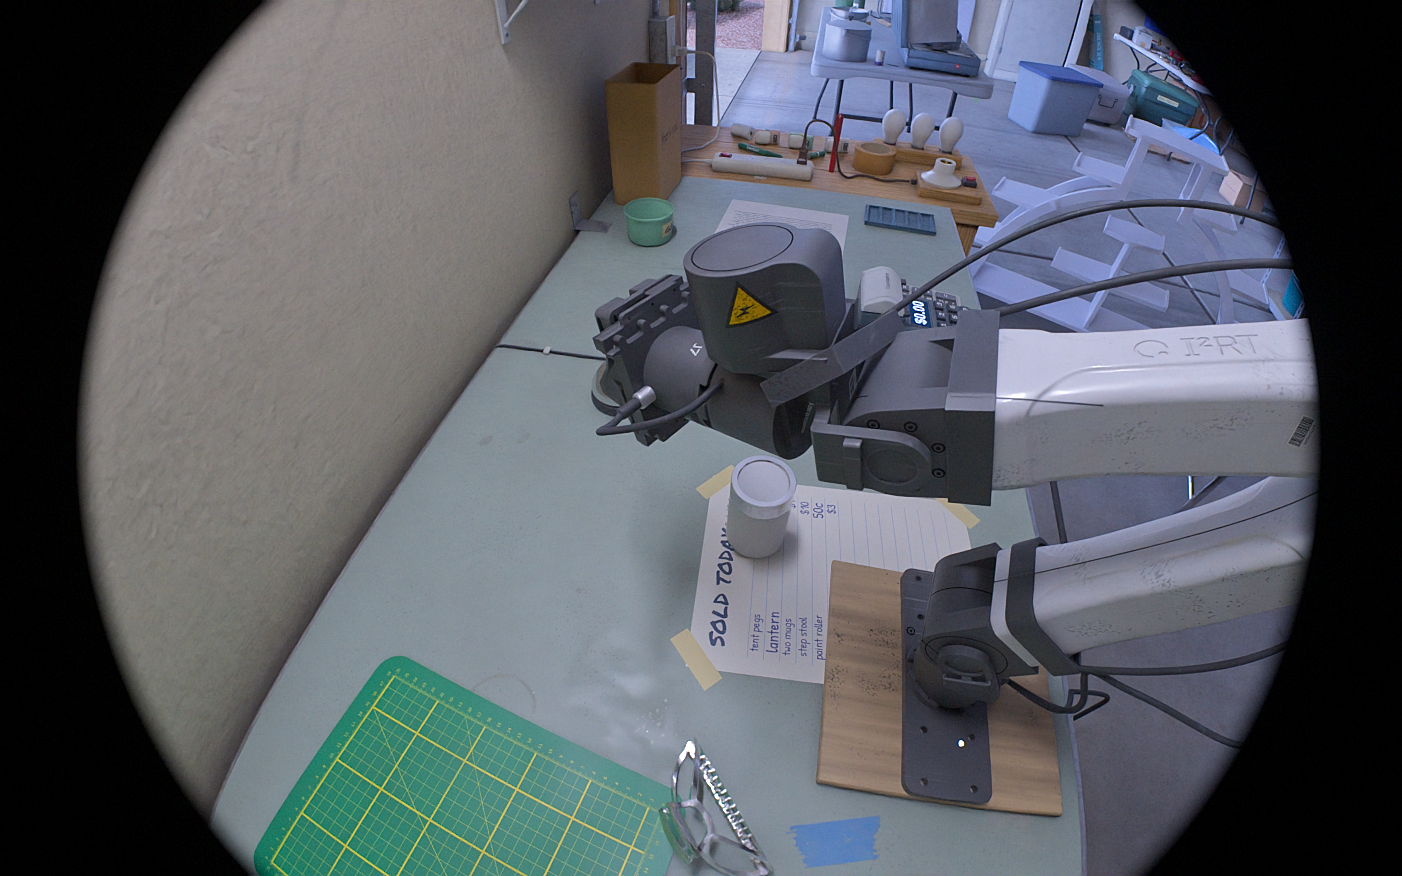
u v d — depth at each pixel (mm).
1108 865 902
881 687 446
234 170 346
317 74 396
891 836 379
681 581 522
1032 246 2569
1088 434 210
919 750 402
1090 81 3564
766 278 230
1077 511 1499
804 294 232
